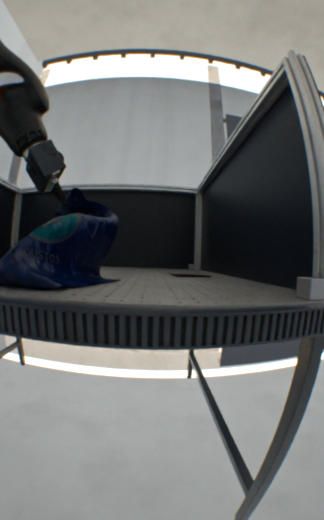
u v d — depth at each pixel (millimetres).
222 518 336
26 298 217
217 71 1348
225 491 449
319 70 1047
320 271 284
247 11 694
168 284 436
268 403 974
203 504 402
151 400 1052
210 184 1081
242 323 214
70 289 299
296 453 565
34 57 1016
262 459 579
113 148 1326
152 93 1322
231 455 478
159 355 1413
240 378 1293
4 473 368
